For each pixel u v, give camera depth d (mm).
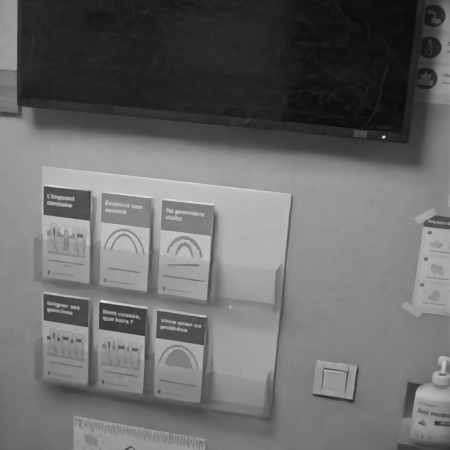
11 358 1994
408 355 1765
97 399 1971
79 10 1639
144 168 1783
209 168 1750
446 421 1690
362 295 1751
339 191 1701
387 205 1687
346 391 1810
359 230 1714
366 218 1704
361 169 1678
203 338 1821
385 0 1504
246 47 1585
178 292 1804
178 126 1740
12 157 1846
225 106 1626
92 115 1776
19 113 1813
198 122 1650
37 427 2034
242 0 1562
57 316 1889
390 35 1520
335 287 1760
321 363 1805
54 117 1797
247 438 1908
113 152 1788
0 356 2000
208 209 1736
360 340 1780
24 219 1882
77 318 1878
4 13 1757
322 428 1858
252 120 1623
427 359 1758
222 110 1630
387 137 1573
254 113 1617
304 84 1580
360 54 1541
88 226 1809
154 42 1623
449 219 1664
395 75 1537
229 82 1611
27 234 1891
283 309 1800
